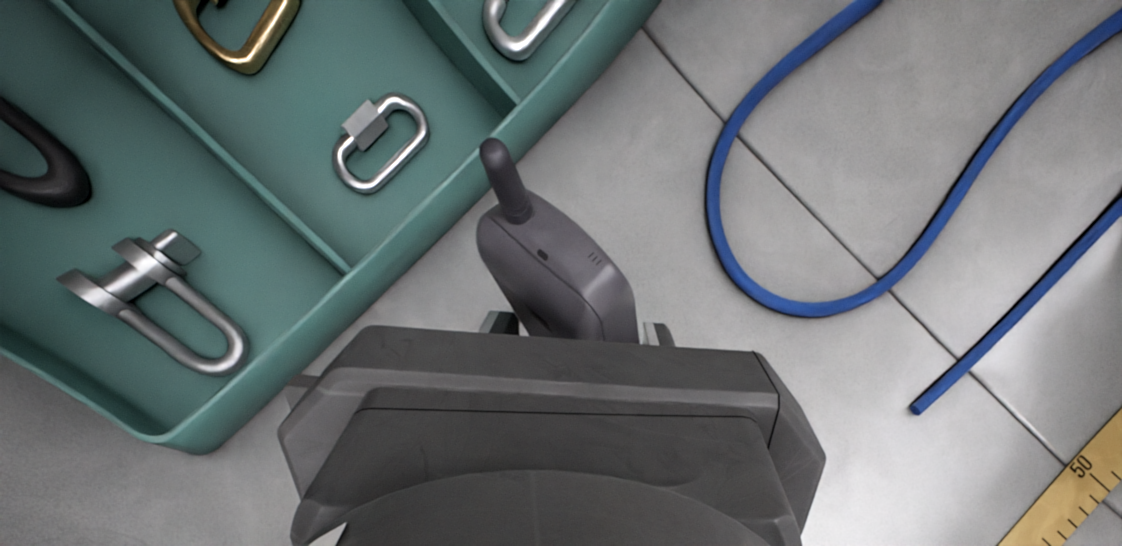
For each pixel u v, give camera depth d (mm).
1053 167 389
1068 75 390
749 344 366
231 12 336
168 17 334
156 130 331
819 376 371
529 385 124
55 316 324
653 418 123
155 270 314
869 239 376
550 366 130
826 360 371
